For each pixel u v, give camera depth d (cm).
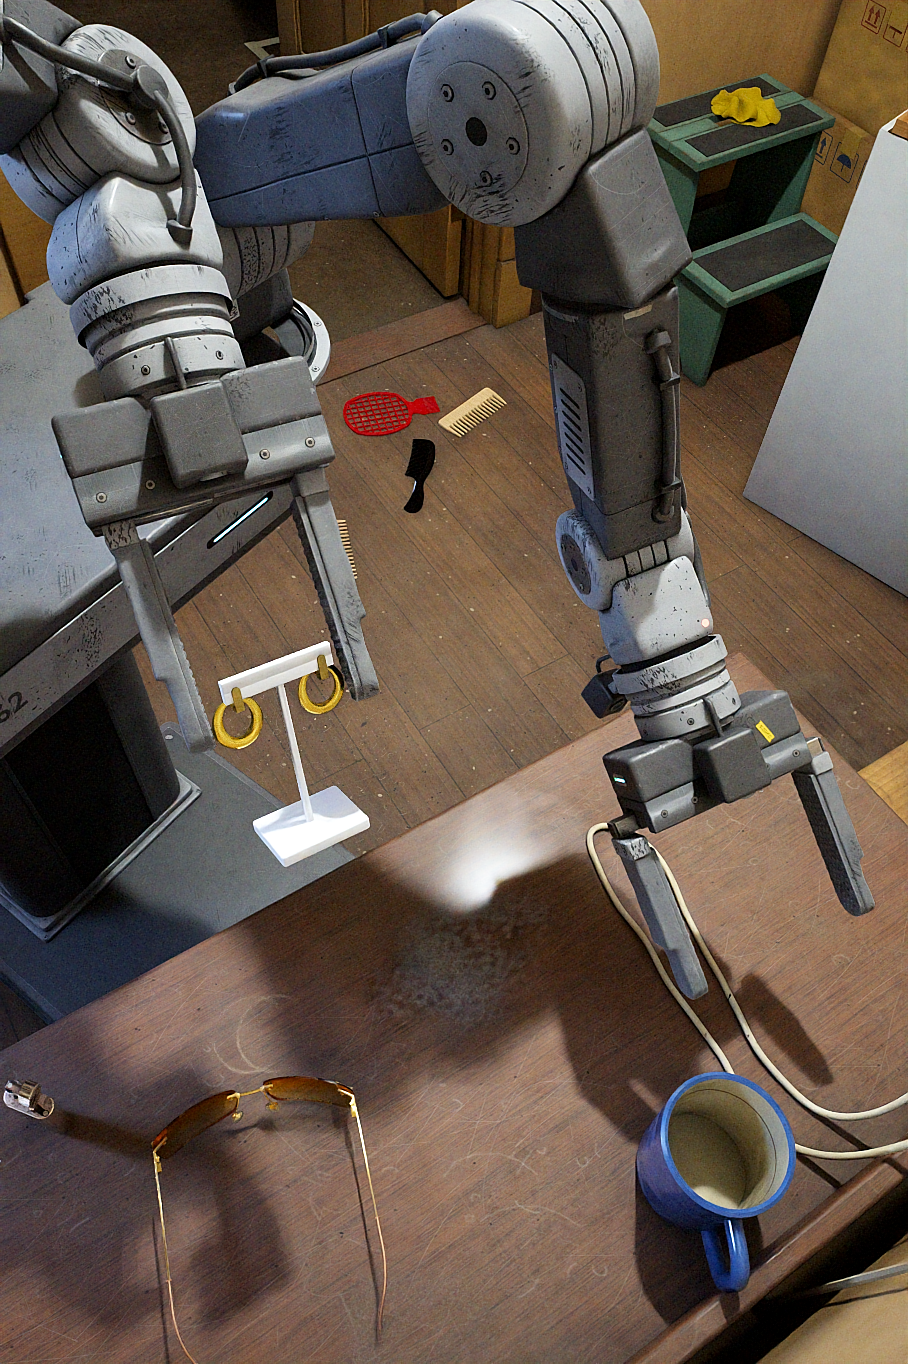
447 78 44.3
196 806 141.8
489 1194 67.3
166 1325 62.5
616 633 62.6
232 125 56.0
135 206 43.1
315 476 46.6
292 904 78.1
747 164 238.9
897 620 197.7
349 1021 73.3
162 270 42.9
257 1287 63.8
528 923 78.0
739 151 208.3
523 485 214.3
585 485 57.7
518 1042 73.0
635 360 51.2
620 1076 71.9
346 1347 62.2
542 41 41.9
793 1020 74.7
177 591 70.4
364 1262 64.8
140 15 327.0
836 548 205.8
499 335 242.3
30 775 110.6
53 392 72.8
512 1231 66.1
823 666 190.6
